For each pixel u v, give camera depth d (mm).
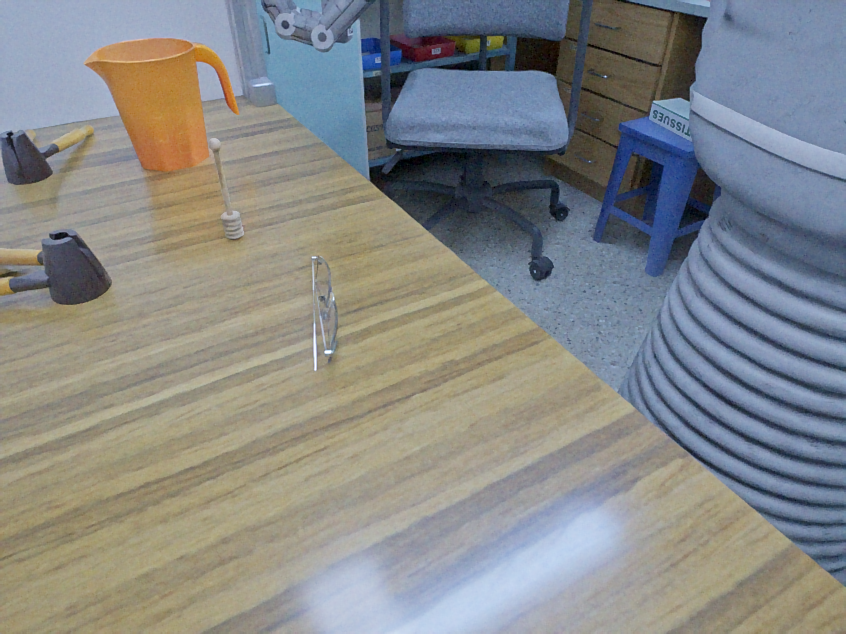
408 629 312
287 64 1838
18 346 499
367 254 614
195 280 577
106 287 562
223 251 621
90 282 546
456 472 393
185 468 397
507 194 2541
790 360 689
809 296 653
